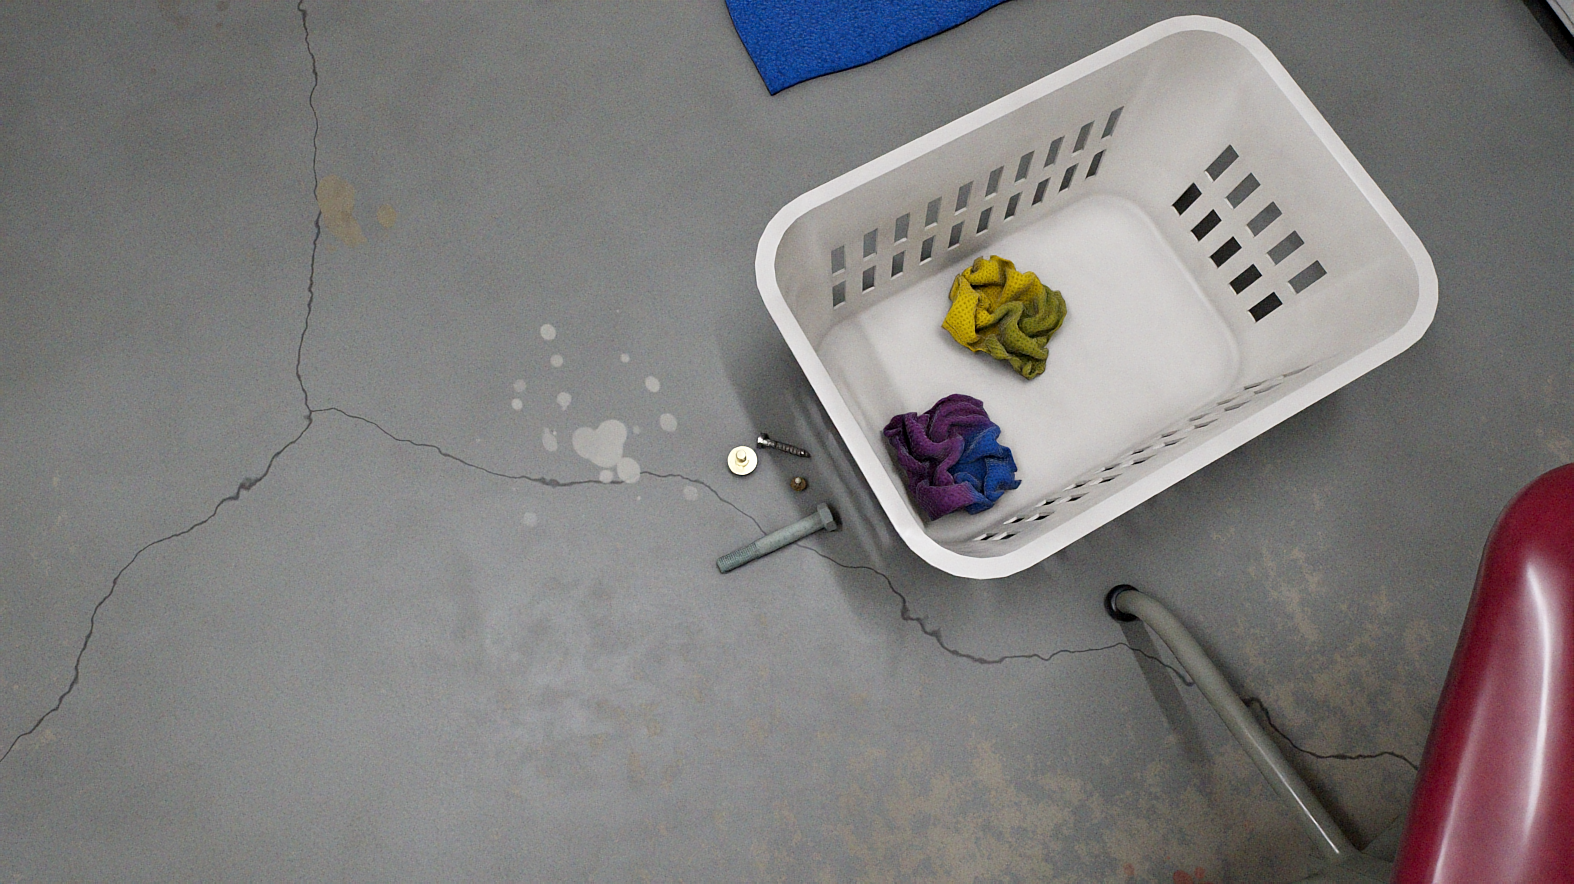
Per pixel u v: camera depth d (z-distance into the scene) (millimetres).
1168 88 968
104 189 1142
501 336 1091
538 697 986
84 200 1138
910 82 1180
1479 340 1090
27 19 1206
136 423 1064
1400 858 431
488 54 1191
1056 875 940
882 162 859
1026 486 1040
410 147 1156
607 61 1188
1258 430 792
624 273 1111
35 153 1155
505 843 948
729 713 982
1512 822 410
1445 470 1049
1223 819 954
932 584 1016
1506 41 1197
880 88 1177
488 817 955
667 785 963
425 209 1134
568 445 1057
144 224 1129
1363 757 969
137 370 1081
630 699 985
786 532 1008
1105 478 918
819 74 1175
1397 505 1038
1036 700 985
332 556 1024
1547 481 463
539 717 980
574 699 985
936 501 981
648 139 1158
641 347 1087
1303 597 1012
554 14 1207
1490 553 454
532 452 1055
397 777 965
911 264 1050
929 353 1081
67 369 1081
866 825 953
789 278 899
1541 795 410
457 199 1137
